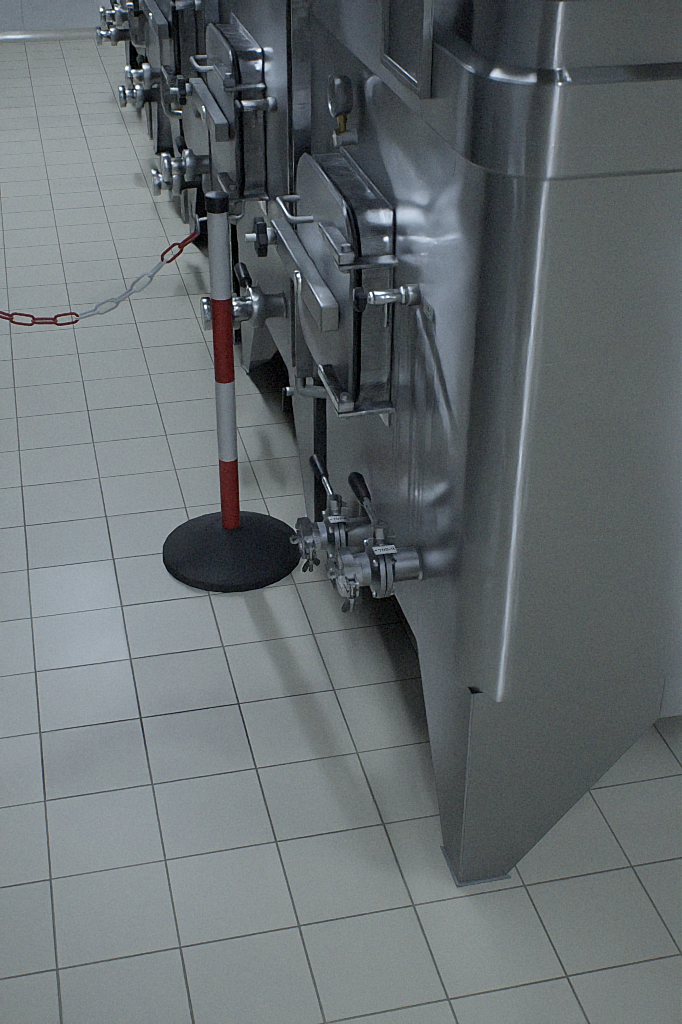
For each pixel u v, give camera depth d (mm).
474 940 2040
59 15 7189
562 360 1677
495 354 1680
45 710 2495
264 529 2928
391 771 2357
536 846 2206
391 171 1986
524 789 2058
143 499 3143
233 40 2994
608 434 1749
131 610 2766
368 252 2030
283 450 3347
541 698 1972
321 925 2064
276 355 3822
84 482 3210
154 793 2309
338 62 2226
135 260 4452
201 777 2343
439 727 2133
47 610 2765
